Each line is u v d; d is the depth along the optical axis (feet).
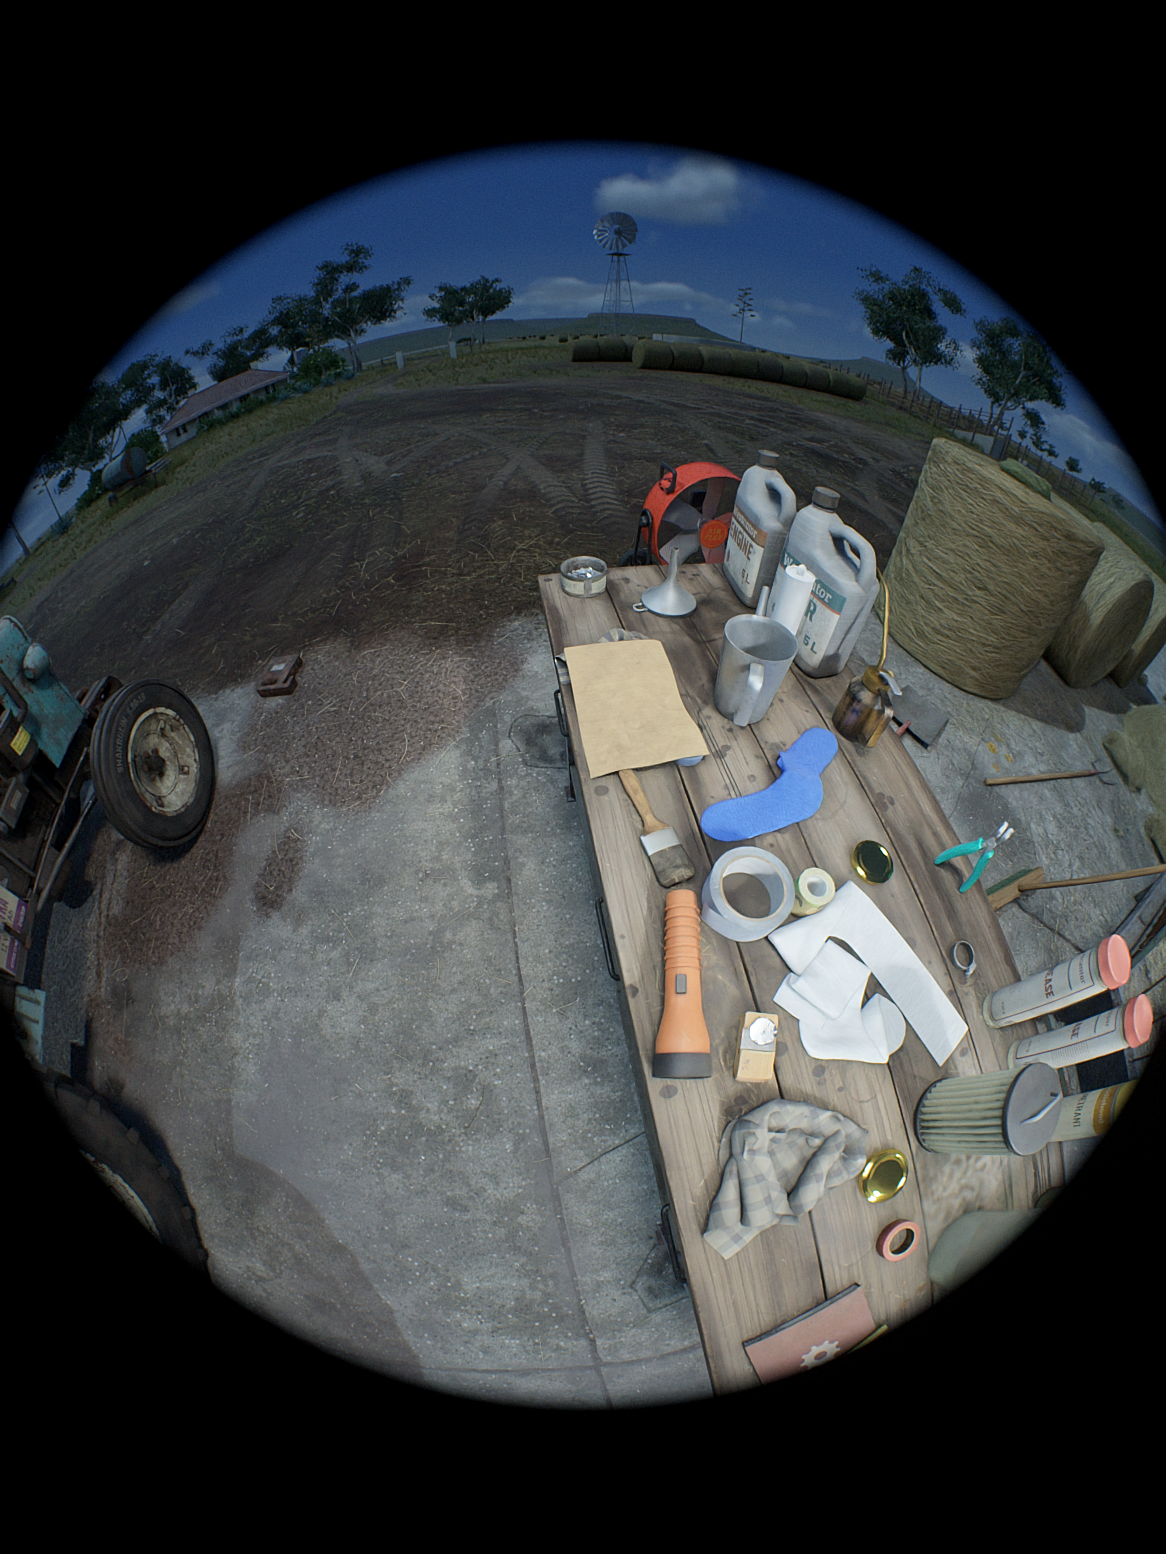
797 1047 1.422
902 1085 1.269
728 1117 1.290
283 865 4.862
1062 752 5.889
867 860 1.836
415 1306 2.084
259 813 5.308
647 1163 3.126
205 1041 3.470
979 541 4.954
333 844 5.064
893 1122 1.183
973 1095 0.959
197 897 4.513
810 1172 1.083
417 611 7.922
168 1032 3.428
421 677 6.789
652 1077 1.396
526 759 5.810
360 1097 3.396
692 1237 1.021
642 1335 1.982
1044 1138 0.633
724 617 2.971
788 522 2.460
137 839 3.805
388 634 7.524
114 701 3.555
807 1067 1.371
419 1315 2.019
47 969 3.397
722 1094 1.343
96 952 3.800
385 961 4.255
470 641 7.288
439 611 7.880
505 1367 1.686
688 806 2.072
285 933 4.358
